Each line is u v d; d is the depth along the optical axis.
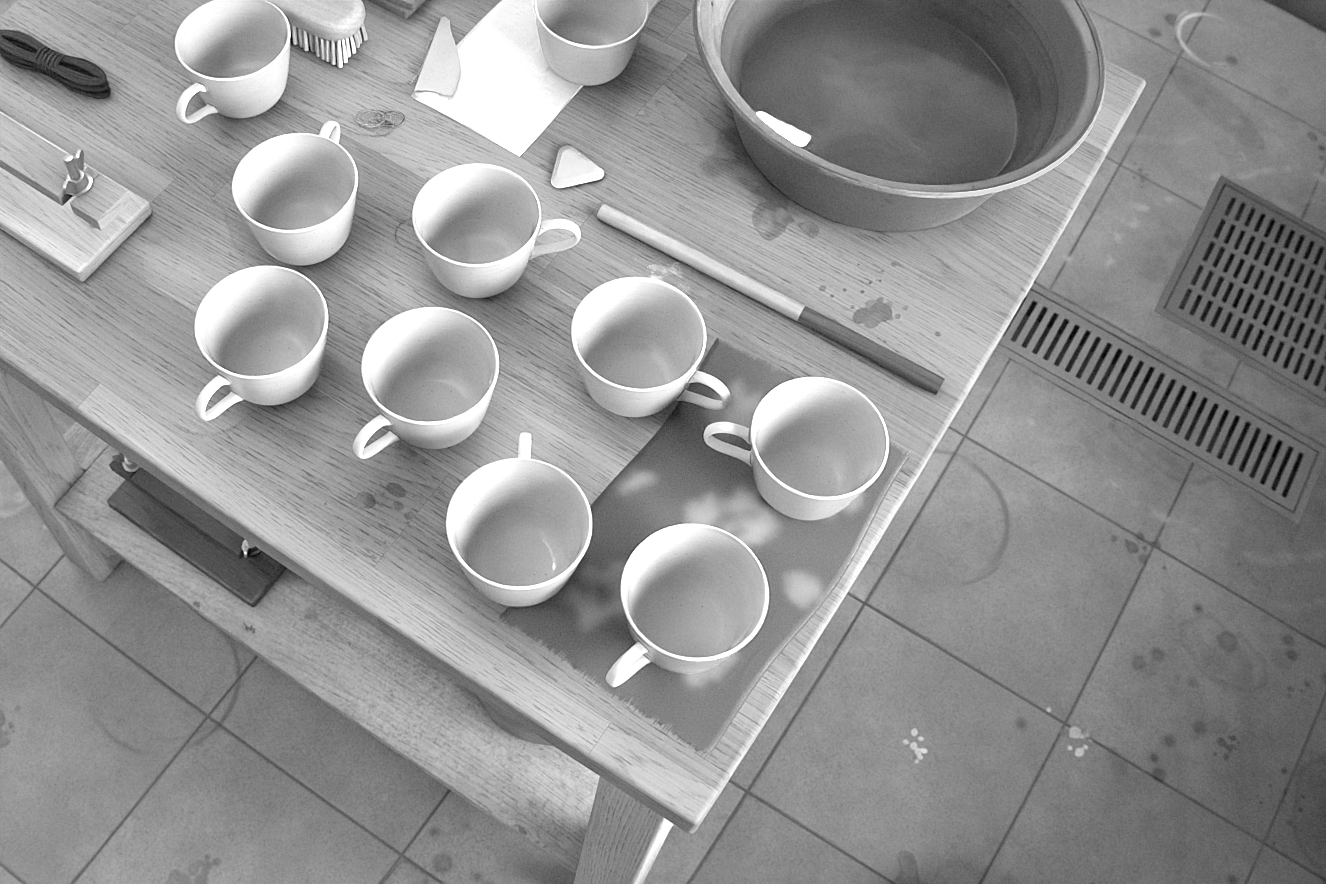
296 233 1.053
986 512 1.905
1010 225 1.151
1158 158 2.211
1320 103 2.282
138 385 1.069
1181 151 2.220
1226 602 1.841
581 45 1.144
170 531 1.602
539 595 0.942
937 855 1.681
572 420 1.059
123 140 1.184
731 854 1.683
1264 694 1.778
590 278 1.120
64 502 1.635
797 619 0.984
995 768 1.734
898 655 1.806
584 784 1.485
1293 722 1.758
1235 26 2.364
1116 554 1.876
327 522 1.017
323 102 1.205
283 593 1.585
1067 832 1.693
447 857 1.679
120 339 1.089
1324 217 2.162
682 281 1.119
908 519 1.899
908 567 1.866
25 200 1.134
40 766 1.722
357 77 1.219
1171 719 1.763
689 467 1.040
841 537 1.014
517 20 1.250
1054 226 1.152
